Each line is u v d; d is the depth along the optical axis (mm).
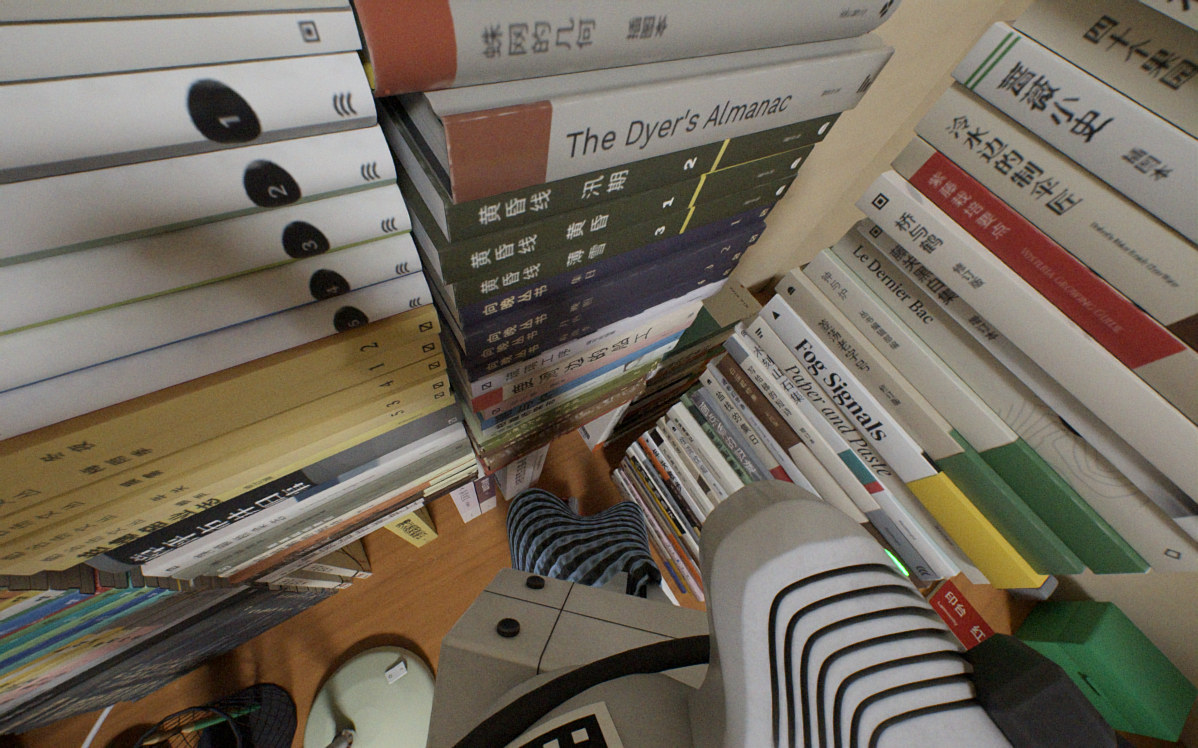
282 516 288
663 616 126
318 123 109
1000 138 170
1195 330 147
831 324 258
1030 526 209
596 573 224
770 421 336
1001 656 56
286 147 115
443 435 326
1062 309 173
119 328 127
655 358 432
